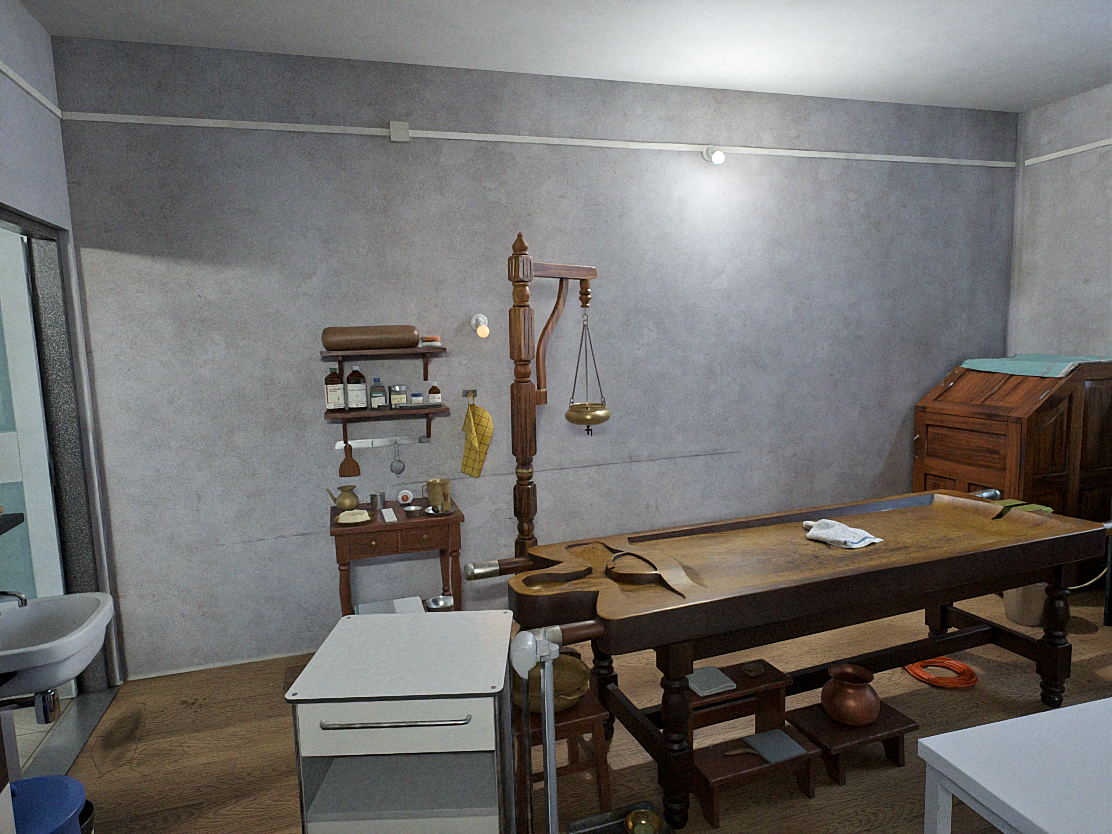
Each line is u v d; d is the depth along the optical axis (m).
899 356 4.561
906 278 4.512
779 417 4.341
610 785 2.503
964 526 2.942
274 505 3.522
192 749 2.806
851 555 2.584
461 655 1.613
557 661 2.527
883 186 4.387
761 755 2.346
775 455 4.362
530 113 3.692
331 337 3.377
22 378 3.046
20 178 2.650
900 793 2.412
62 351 3.109
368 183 3.492
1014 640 3.054
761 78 3.850
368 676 1.526
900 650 2.948
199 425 3.382
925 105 4.415
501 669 1.539
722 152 4.033
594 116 3.795
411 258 3.591
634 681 3.240
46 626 2.205
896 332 4.534
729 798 2.414
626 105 3.841
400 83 3.487
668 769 2.231
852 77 3.878
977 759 1.179
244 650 3.553
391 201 3.533
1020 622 3.707
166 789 2.558
